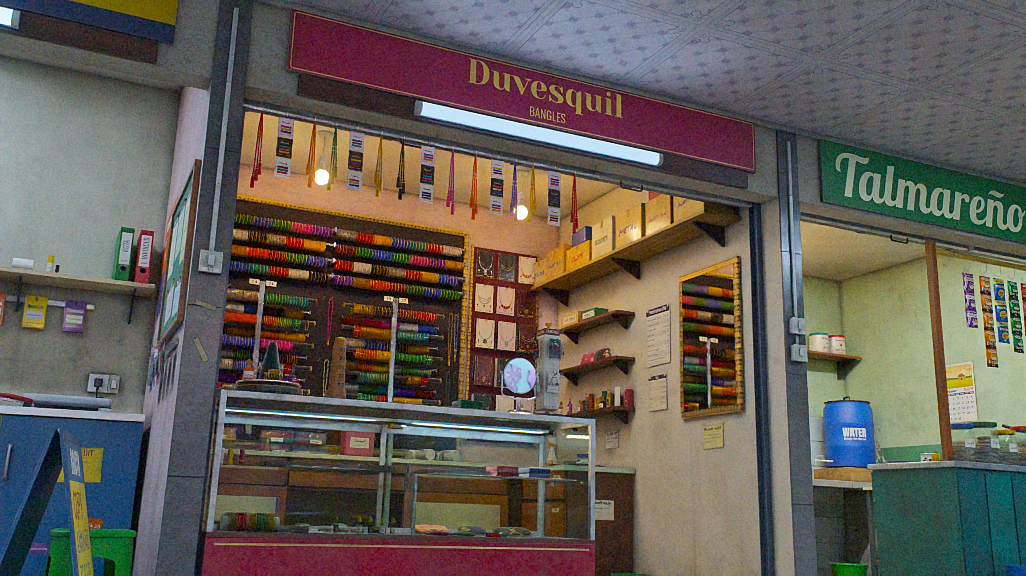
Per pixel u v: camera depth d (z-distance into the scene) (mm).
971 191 5315
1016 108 4565
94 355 4557
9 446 3826
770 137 4791
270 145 5659
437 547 3648
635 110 4438
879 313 7879
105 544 3176
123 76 4828
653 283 5655
